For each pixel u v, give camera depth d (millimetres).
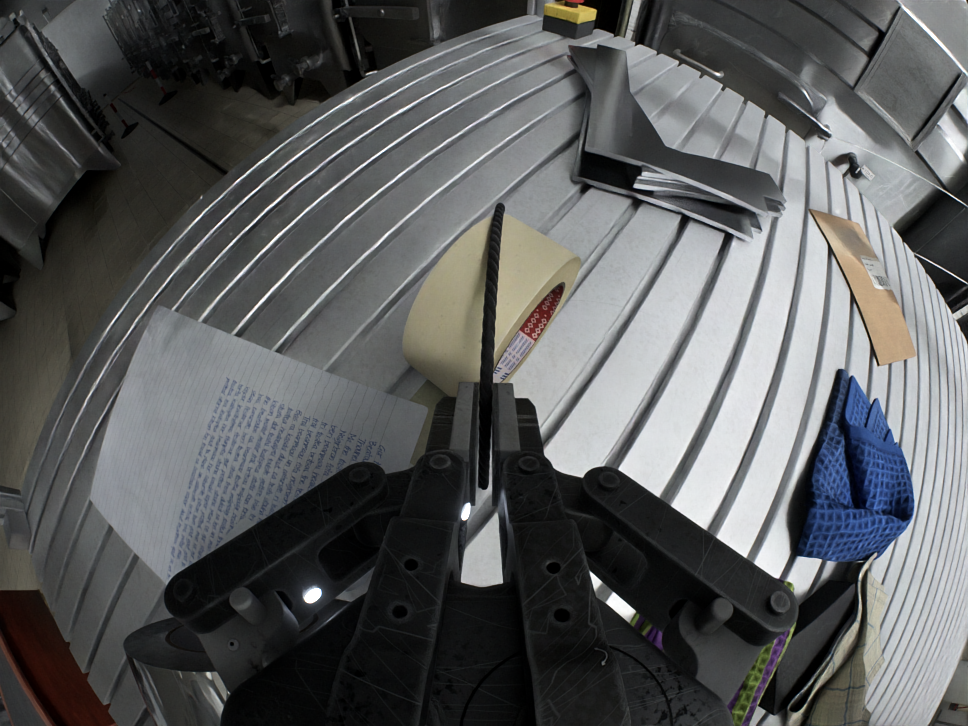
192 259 266
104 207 1710
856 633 106
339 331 235
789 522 181
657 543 60
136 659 56
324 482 75
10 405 1115
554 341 230
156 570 172
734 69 449
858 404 196
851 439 178
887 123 268
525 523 62
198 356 230
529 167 287
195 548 181
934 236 419
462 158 292
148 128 2149
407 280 248
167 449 205
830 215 284
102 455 200
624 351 227
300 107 1811
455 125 312
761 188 251
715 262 267
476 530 203
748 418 209
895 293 253
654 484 198
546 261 140
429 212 269
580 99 334
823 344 229
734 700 105
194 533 185
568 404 228
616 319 236
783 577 170
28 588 665
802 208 288
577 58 329
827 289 255
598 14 775
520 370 224
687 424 209
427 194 276
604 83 295
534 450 94
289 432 211
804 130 436
